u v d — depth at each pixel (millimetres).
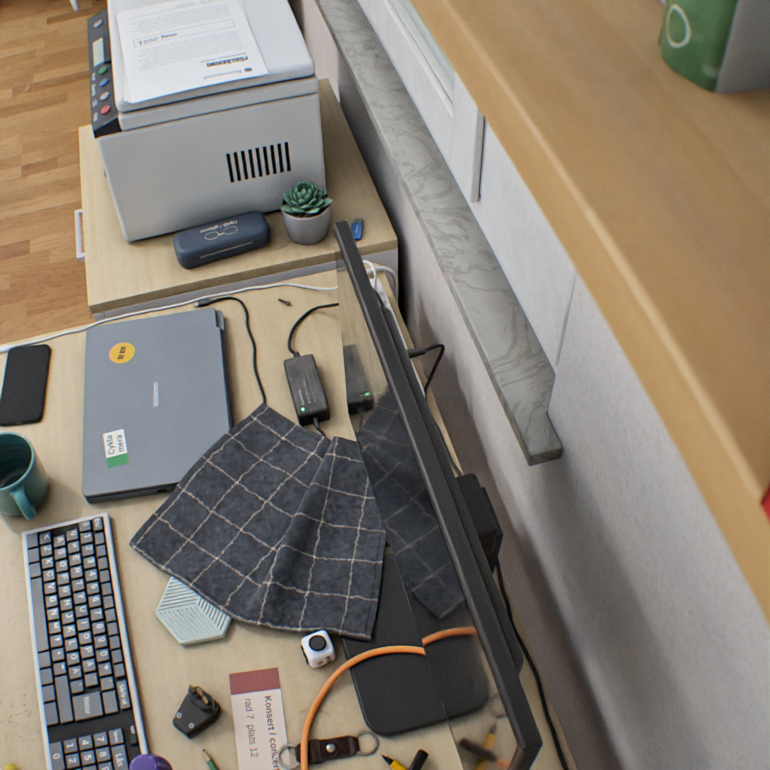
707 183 207
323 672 1053
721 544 667
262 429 1263
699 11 218
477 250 1175
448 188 1254
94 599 1090
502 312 1107
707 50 223
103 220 1544
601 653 999
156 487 1198
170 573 1120
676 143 216
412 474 757
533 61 239
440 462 776
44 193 2741
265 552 1136
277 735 1002
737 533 163
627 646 912
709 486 171
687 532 723
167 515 1171
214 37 1378
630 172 209
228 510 1172
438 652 843
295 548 1124
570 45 245
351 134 1683
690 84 233
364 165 1623
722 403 166
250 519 1163
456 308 1309
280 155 1446
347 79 1716
